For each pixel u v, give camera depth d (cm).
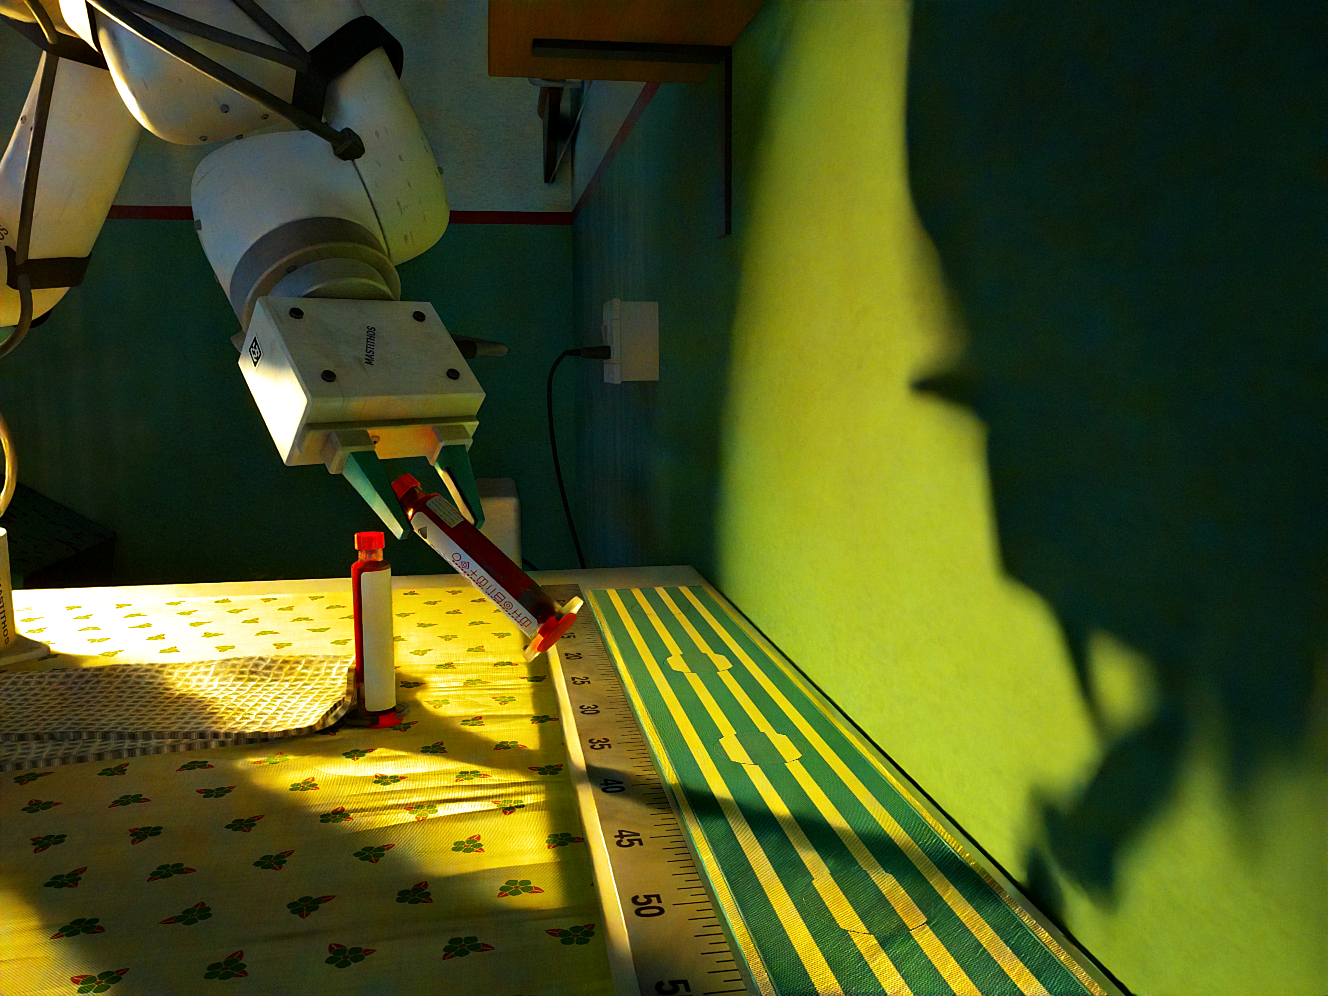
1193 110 26.5
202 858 38.4
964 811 40.5
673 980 30.5
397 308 49.9
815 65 56.0
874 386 48.7
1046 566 34.0
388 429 46.1
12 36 190.3
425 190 52.7
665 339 104.8
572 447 215.7
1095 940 31.8
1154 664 28.6
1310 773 23.2
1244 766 25.3
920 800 43.2
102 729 50.2
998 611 37.4
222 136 53.8
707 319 84.8
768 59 65.0
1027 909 34.6
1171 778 28.0
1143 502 28.9
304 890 36.0
